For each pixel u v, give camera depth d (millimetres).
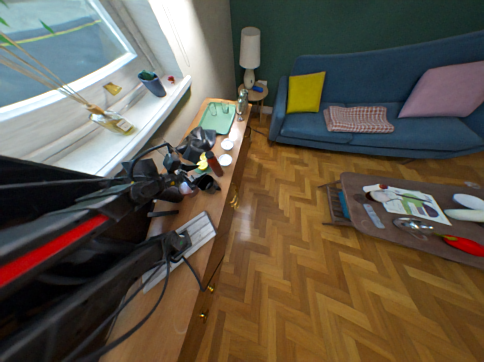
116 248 355
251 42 1121
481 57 1251
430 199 959
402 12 1179
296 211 1290
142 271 262
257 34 1193
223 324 932
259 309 961
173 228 498
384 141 1238
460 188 1012
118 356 378
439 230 878
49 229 174
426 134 1232
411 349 957
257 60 1231
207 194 567
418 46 1205
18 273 158
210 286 594
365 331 960
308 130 1289
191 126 785
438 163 1598
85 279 264
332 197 1202
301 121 1339
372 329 967
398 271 1110
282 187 1420
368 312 996
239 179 1039
